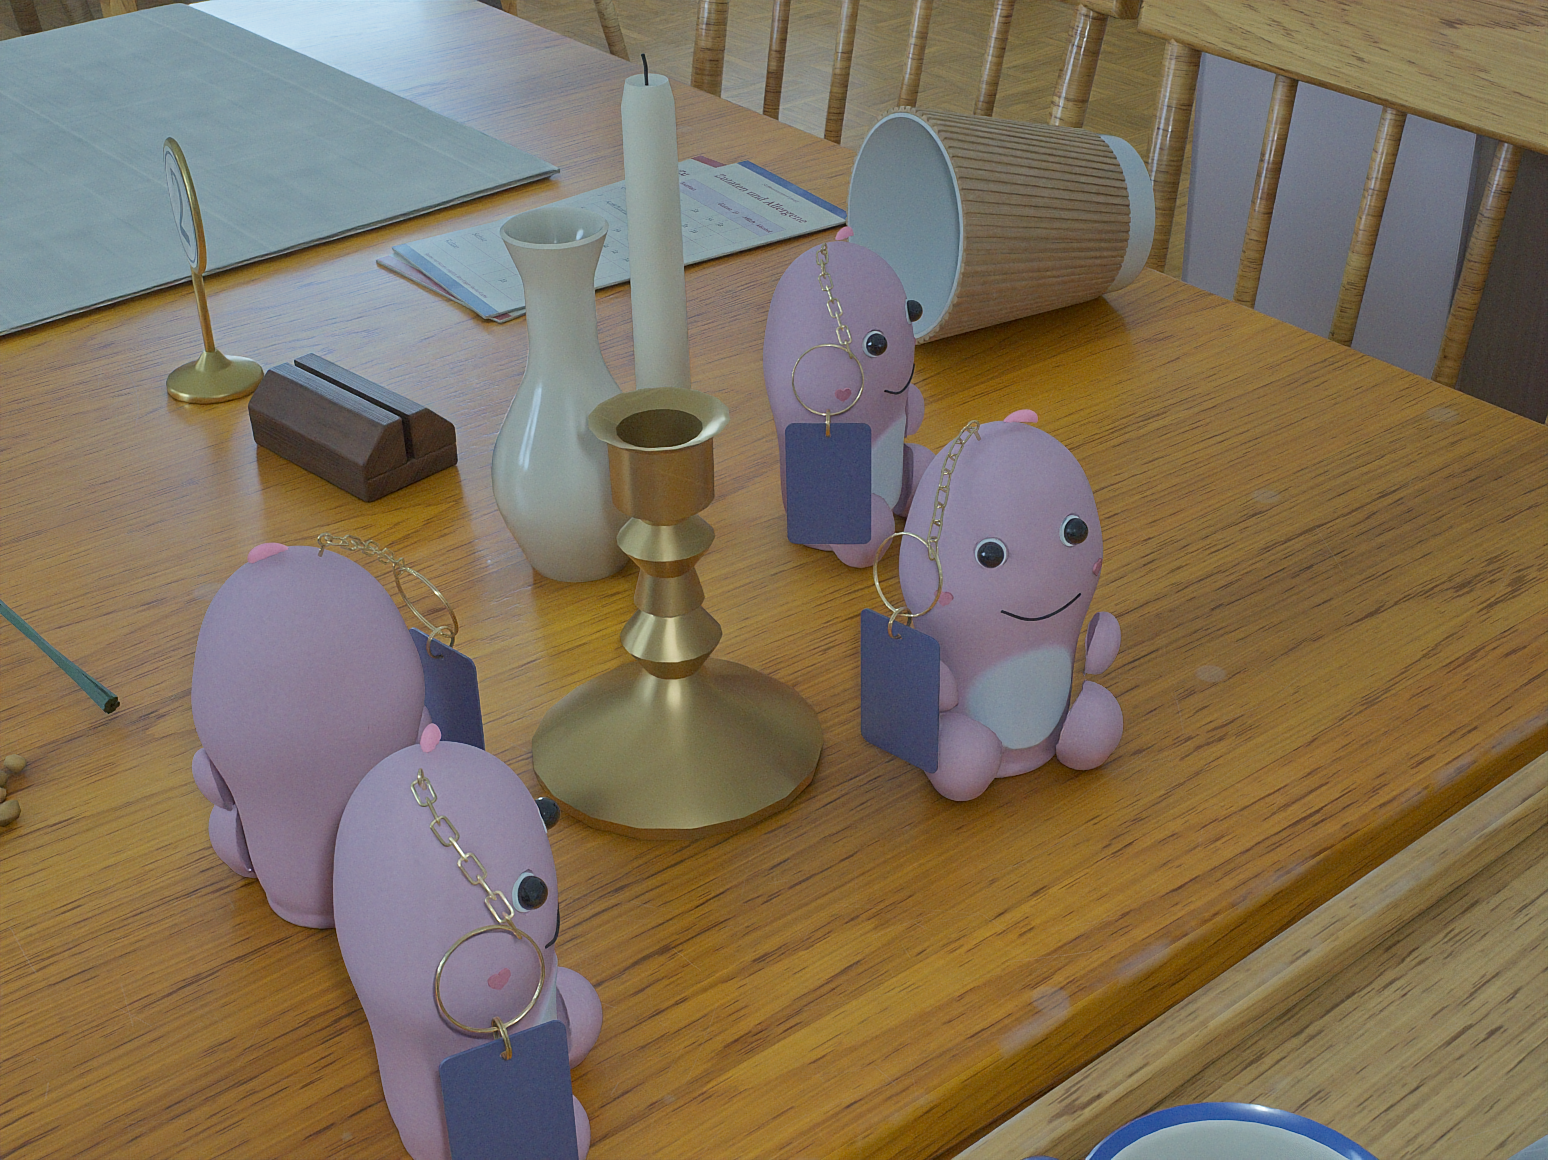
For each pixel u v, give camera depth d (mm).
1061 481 613
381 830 473
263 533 806
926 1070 552
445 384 916
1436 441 849
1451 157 1375
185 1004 580
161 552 796
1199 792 652
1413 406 876
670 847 635
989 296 904
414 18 1403
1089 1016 578
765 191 1101
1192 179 1823
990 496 607
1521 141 1038
